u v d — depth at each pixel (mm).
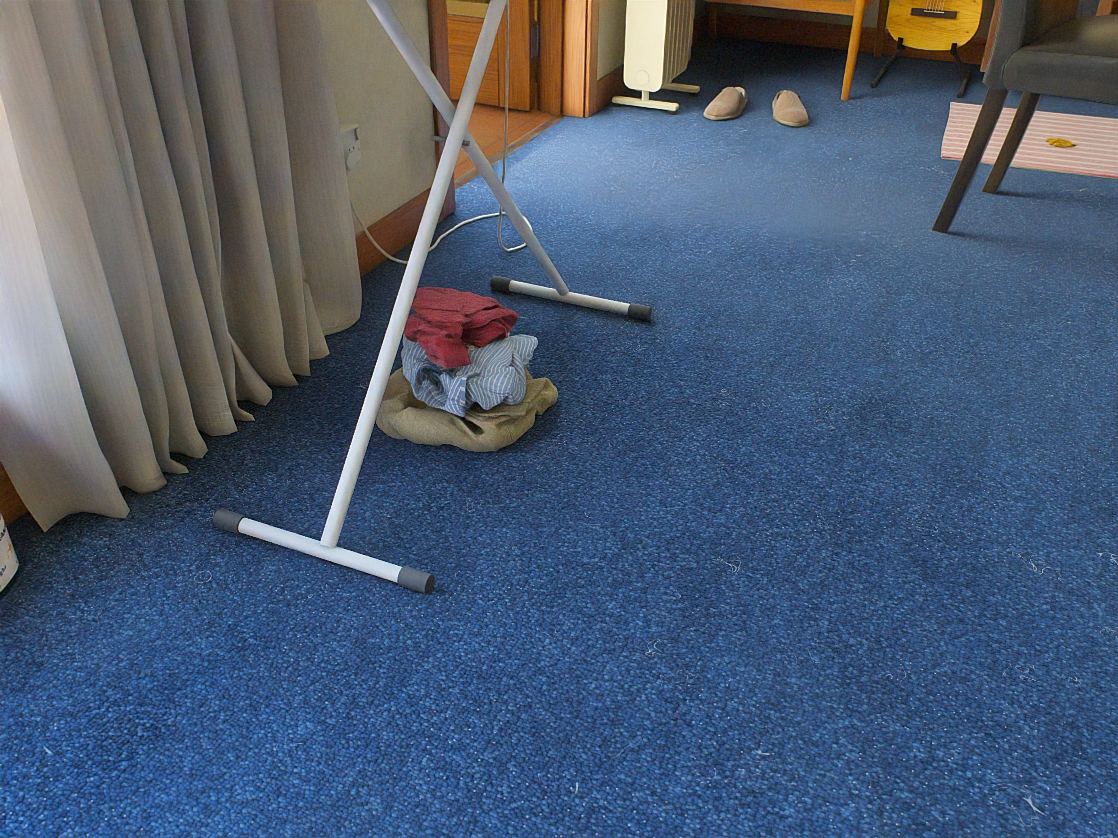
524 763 1193
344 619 1386
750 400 1868
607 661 1328
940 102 3488
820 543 1532
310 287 1993
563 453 1720
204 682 1290
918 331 2100
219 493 1616
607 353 2007
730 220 2585
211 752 1201
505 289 2216
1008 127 3239
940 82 3701
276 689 1282
